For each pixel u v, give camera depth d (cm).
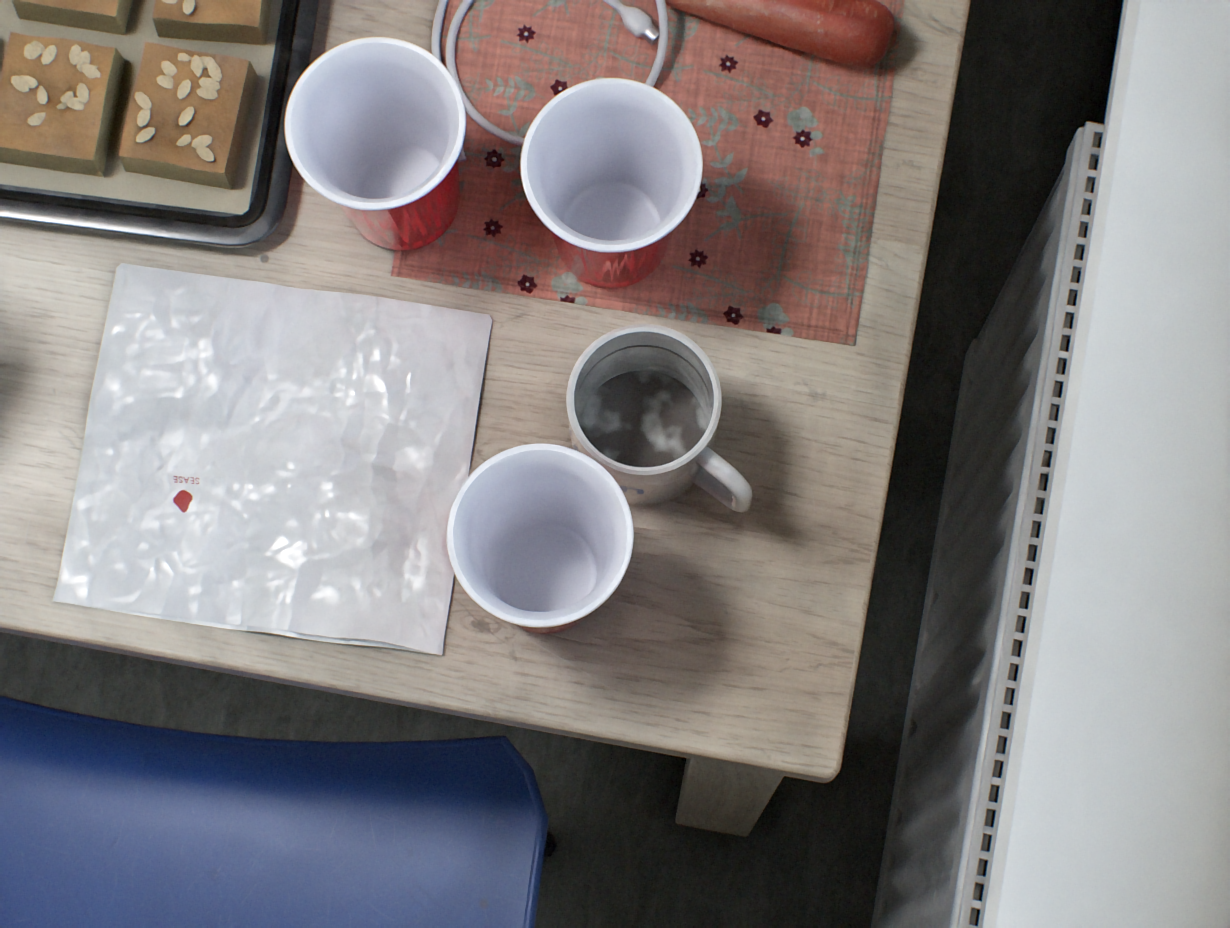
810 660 159.4
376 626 158.9
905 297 163.6
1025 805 122.9
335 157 159.2
